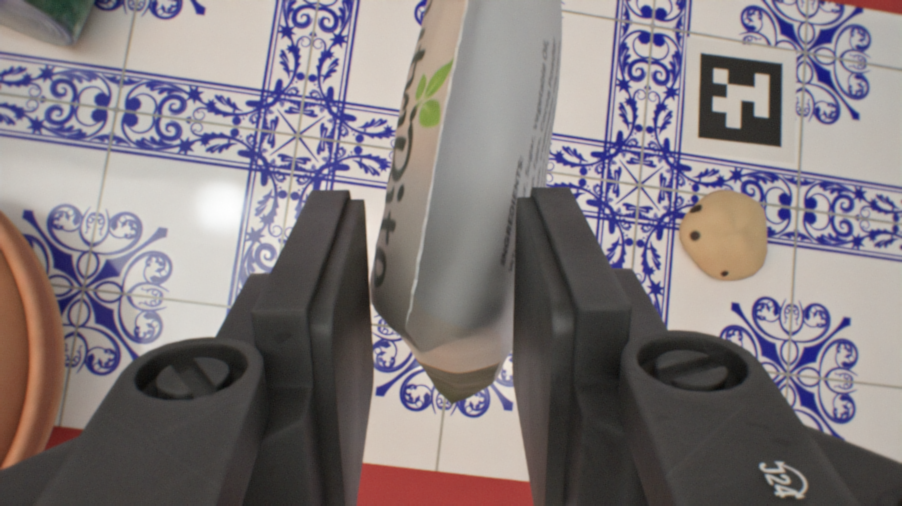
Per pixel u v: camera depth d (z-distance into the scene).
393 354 0.409
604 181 0.435
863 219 0.452
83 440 0.057
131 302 0.397
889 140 0.460
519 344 0.106
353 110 0.423
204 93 0.414
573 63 0.442
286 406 0.071
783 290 0.440
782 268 0.442
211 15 0.420
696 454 0.055
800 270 0.443
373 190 0.419
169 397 0.064
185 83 0.414
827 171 0.452
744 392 0.062
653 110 0.444
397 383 0.408
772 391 0.062
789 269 0.442
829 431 0.433
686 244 0.428
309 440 0.072
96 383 0.390
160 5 0.417
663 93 0.446
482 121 0.104
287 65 0.422
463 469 0.406
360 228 0.101
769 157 0.449
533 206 0.102
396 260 0.105
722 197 0.430
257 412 0.064
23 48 0.406
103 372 0.391
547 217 0.094
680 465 0.054
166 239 0.403
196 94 0.414
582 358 0.073
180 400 0.062
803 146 0.453
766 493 0.051
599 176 0.435
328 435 0.078
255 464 0.066
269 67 0.420
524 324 0.099
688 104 0.447
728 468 0.054
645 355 0.071
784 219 0.445
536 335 0.087
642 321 0.086
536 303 0.086
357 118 0.423
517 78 0.111
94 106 0.406
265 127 0.416
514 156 0.111
